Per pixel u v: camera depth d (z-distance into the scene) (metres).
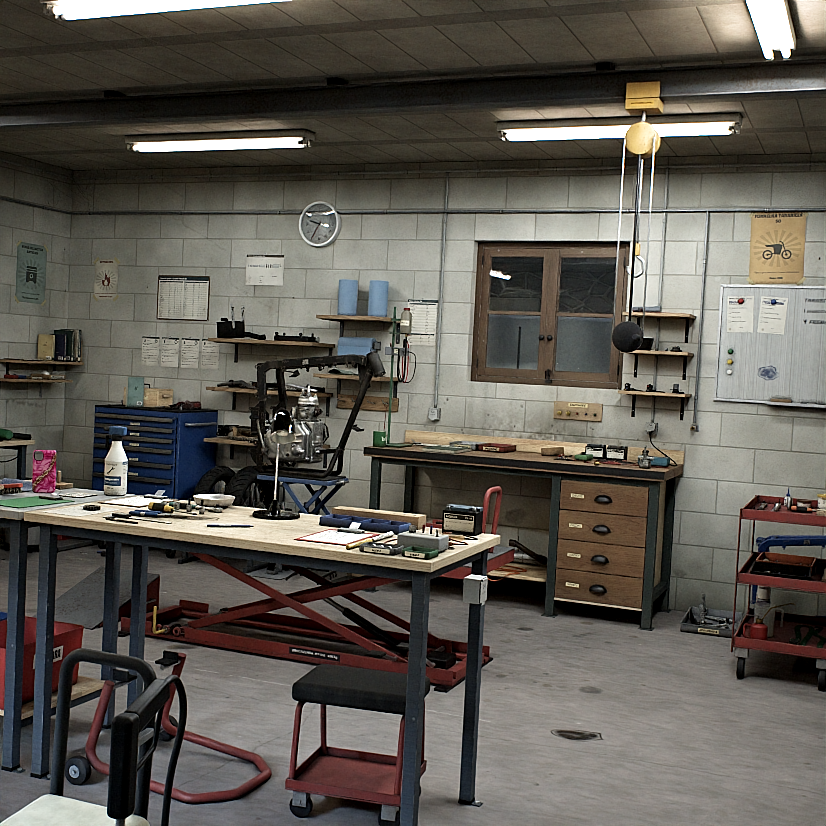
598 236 6.773
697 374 6.538
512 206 6.978
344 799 3.524
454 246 7.131
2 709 3.668
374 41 4.542
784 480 6.392
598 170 6.765
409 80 5.137
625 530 6.135
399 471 7.312
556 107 5.514
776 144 6.107
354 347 7.278
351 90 5.178
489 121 5.903
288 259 7.594
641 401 6.695
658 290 6.642
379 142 6.617
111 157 7.609
